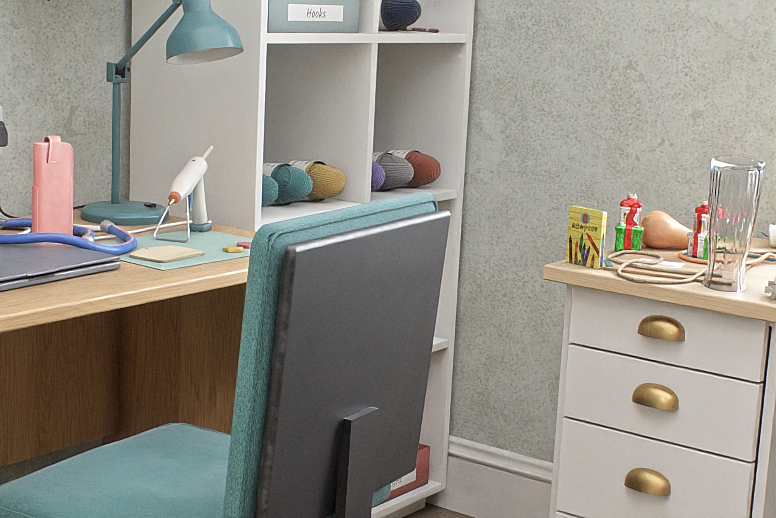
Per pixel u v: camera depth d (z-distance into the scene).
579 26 2.923
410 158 3.065
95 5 2.649
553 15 2.956
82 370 2.649
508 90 3.045
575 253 2.357
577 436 2.382
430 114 3.121
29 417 2.563
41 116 2.587
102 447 2.161
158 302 2.640
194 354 2.600
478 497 3.205
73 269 2.061
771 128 2.705
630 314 2.293
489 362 3.164
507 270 3.105
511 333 3.119
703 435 2.242
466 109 3.075
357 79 2.809
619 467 2.341
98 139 2.706
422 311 1.983
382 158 3.007
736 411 2.203
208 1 2.377
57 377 2.602
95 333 2.661
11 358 2.508
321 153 2.888
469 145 3.123
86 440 2.685
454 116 3.084
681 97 2.807
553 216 3.018
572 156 2.971
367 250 1.808
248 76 2.533
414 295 1.950
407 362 1.979
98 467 2.062
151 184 2.717
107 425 2.724
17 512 1.923
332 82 2.847
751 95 2.720
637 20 2.843
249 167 2.559
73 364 2.629
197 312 2.582
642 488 2.294
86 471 2.041
